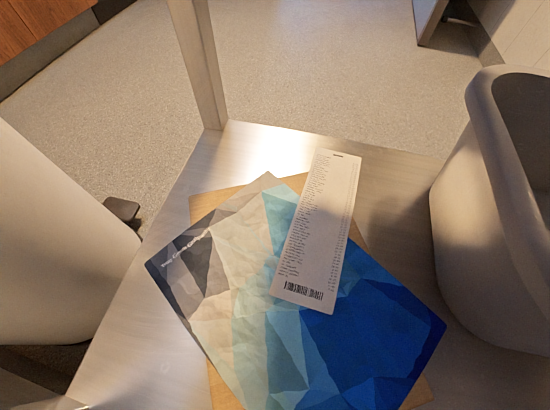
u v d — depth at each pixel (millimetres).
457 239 231
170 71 872
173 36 1023
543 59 638
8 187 209
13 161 219
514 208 141
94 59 934
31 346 414
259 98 782
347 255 277
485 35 928
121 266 389
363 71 875
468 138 233
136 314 247
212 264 272
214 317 243
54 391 319
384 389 210
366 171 346
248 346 230
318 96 789
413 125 723
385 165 352
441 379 216
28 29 784
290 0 1246
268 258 276
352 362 222
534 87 233
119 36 1038
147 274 269
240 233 291
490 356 225
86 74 876
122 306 251
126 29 1075
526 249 128
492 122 182
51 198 260
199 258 275
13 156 220
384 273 267
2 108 779
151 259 277
